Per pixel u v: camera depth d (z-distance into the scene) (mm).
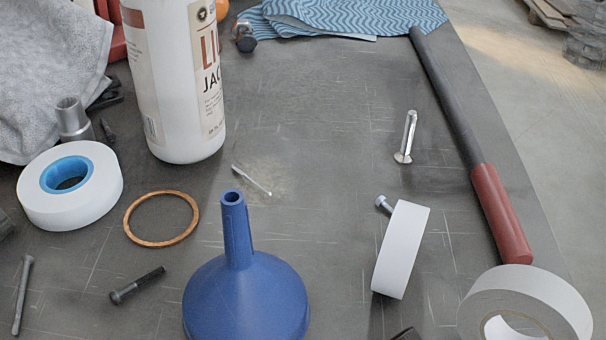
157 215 325
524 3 3246
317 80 471
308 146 388
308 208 334
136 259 294
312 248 306
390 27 577
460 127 388
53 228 306
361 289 282
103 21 427
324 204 337
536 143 1855
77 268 286
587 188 1643
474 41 2608
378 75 483
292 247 306
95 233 310
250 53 515
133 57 305
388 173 364
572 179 1682
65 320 255
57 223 303
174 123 332
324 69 489
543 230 319
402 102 444
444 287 282
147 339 250
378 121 418
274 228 319
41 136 357
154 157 374
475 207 337
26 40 407
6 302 260
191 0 280
